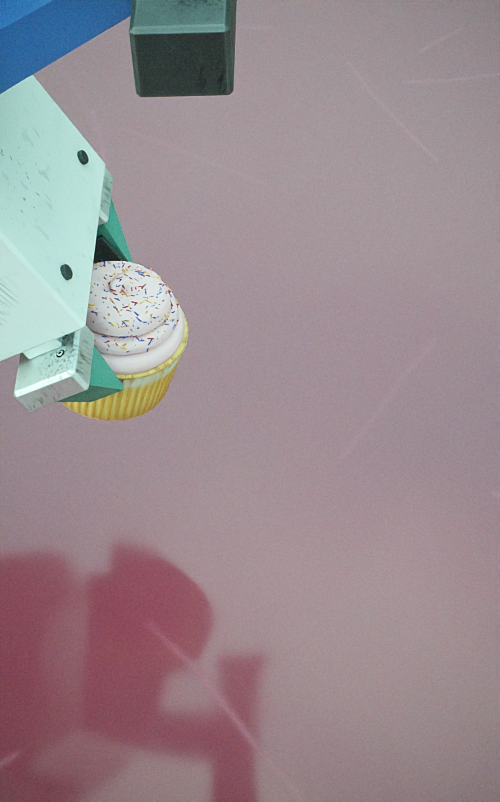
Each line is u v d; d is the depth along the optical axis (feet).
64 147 1.916
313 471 2.375
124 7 1.596
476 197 2.753
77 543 2.297
